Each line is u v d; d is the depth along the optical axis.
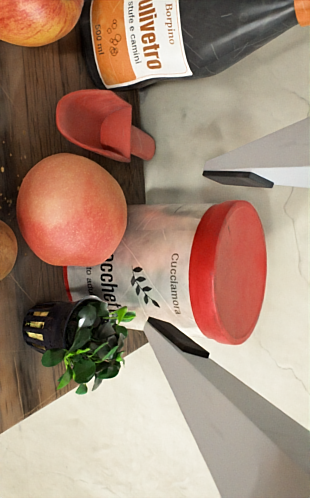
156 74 0.412
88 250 0.342
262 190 0.479
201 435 0.121
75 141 0.389
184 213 0.384
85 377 0.334
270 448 0.097
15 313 0.375
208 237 0.353
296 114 0.451
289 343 0.488
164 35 0.388
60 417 0.670
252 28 0.362
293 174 0.132
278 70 0.453
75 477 0.674
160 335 0.164
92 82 0.445
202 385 0.129
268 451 0.097
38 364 0.396
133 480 0.621
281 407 0.503
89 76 0.441
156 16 0.388
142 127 0.536
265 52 0.456
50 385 0.408
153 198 0.543
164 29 0.387
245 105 0.474
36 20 0.309
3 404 0.366
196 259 0.354
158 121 0.525
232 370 0.525
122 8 0.403
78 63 0.429
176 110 0.512
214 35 0.372
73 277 0.411
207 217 0.369
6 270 0.308
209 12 0.368
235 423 0.110
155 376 0.578
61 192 0.327
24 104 0.377
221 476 0.108
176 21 0.380
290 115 0.454
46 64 0.396
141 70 0.413
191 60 0.387
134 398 0.599
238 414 0.110
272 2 0.350
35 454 0.711
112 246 0.356
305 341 0.480
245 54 0.382
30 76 0.382
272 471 0.094
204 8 0.369
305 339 0.479
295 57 0.443
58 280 0.414
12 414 0.374
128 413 0.607
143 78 0.420
